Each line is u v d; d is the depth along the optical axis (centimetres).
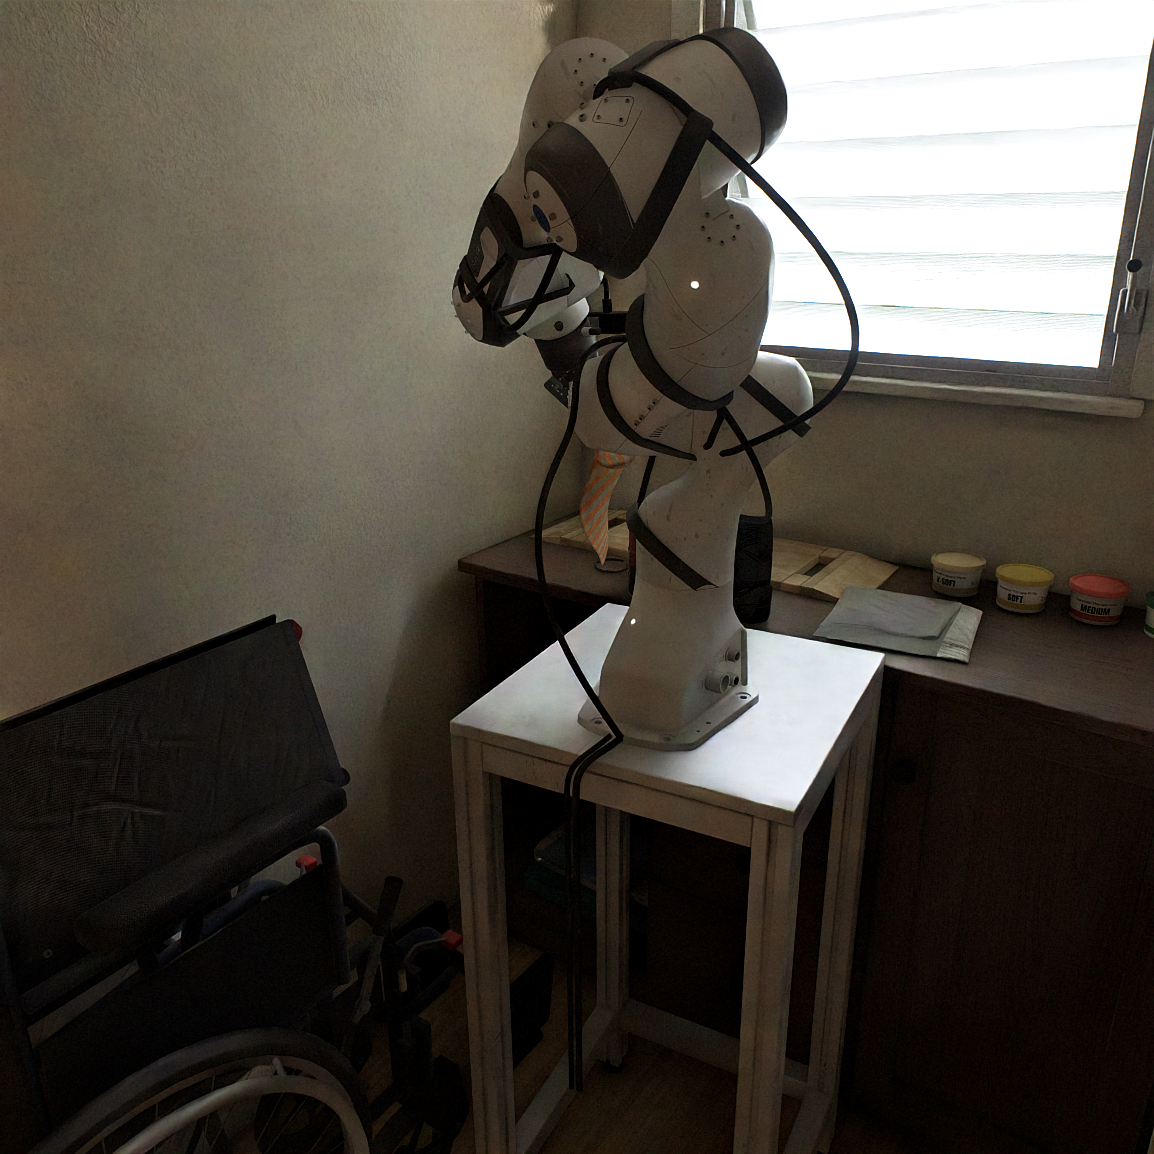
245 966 106.7
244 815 107.9
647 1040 173.3
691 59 73.5
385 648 164.7
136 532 124.1
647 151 72.2
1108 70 136.1
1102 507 146.7
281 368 137.1
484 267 102.6
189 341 124.9
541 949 194.2
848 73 151.6
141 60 113.3
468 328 114.0
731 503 105.2
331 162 137.2
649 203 73.6
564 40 171.8
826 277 168.7
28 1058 88.2
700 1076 166.0
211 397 129.0
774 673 120.0
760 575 140.7
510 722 109.3
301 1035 109.3
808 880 147.9
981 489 156.2
